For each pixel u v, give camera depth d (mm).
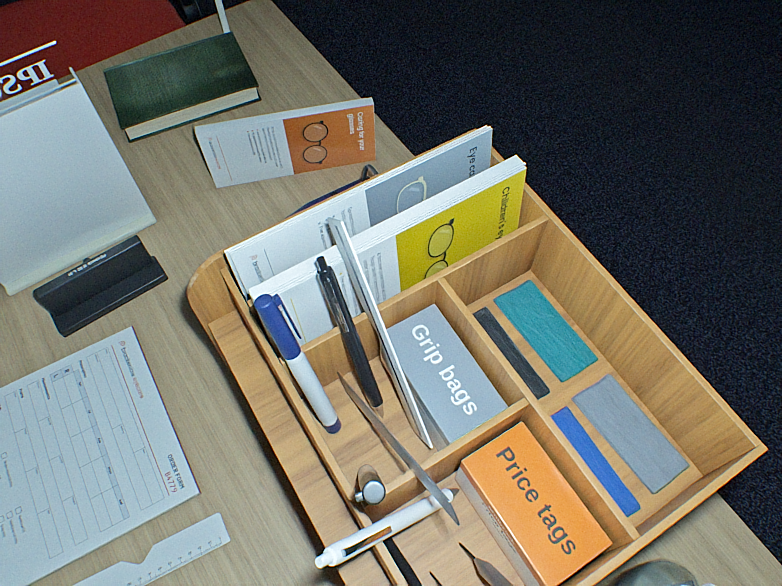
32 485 602
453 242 452
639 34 2050
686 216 1672
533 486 374
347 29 2060
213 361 674
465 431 393
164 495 598
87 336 690
